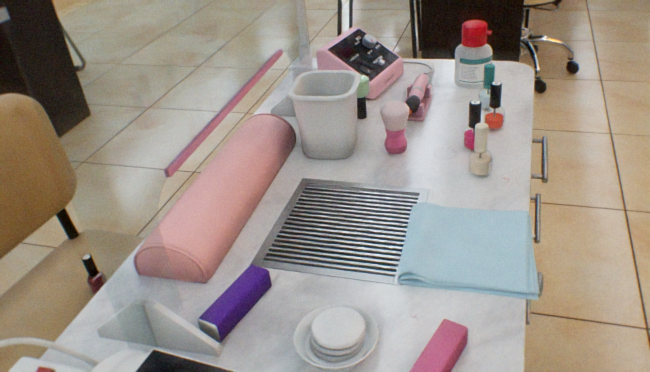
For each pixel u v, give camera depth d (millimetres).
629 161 2225
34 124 1095
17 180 1059
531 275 654
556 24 3527
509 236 710
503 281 646
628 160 2231
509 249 690
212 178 788
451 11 2467
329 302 652
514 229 720
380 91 1089
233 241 754
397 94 1089
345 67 1062
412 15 2875
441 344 556
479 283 647
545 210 2014
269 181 858
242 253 736
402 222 766
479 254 690
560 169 2217
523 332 595
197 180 794
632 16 3537
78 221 2187
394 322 620
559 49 3199
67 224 1238
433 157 892
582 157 2275
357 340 574
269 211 808
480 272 661
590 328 1568
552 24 3533
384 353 586
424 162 882
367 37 1116
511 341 586
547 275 1749
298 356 592
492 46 2498
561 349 1518
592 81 2832
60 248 1230
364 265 699
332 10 4126
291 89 873
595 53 3115
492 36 2476
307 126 879
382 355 584
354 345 575
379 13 3983
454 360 559
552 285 1713
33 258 2021
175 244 683
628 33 3312
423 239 709
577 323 1586
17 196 1055
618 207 1995
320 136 885
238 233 768
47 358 617
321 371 574
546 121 2537
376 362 578
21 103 1076
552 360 1492
